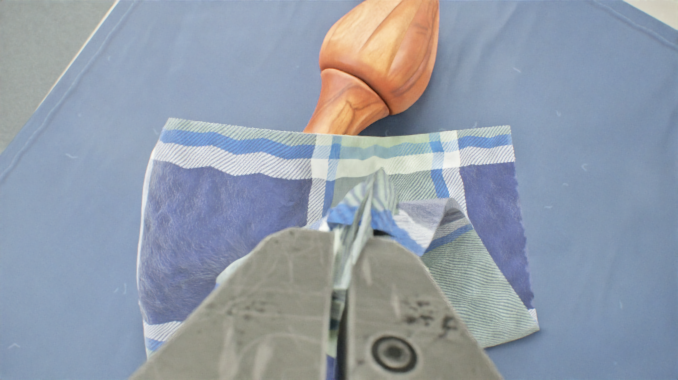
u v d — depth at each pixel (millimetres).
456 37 244
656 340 221
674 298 224
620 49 242
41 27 1223
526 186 233
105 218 235
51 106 244
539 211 231
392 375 80
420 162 232
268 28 247
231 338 82
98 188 237
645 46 242
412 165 232
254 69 244
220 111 241
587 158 234
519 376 220
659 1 246
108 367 225
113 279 231
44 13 1229
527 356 222
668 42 242
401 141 232
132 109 243
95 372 225
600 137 235
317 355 81
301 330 85
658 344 221
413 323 90
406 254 108
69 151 240
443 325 91
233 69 244
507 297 206
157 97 243
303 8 248
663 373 219
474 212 228
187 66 245
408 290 98
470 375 82
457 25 245
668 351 220
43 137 242
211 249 193
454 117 238
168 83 244
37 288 231
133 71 246
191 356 78
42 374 225
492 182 230
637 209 230
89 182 238
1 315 229
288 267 99
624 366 220
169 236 195
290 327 86
